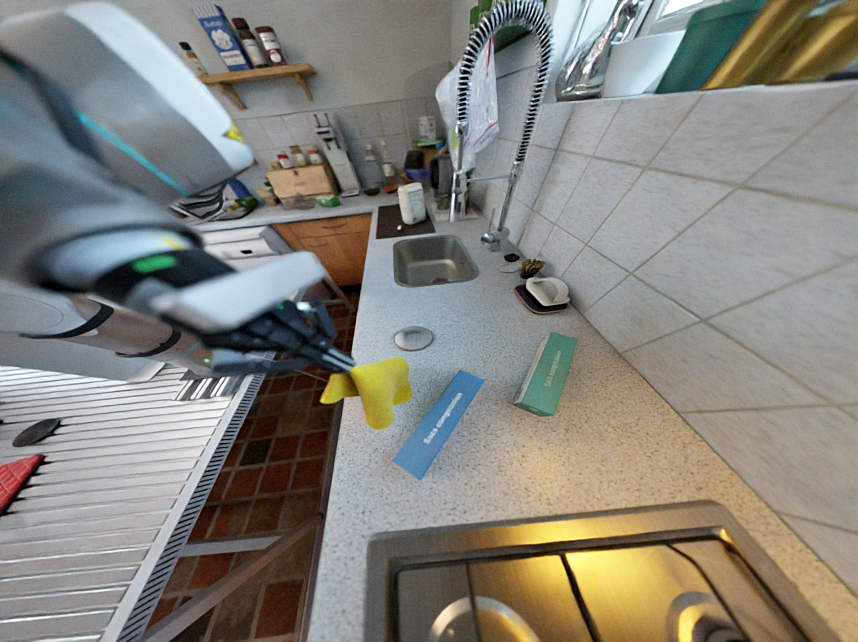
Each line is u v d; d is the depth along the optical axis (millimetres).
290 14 890
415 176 1307
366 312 554
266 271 113
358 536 258
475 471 294
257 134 1221
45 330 345
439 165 992
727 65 231
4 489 460
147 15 862
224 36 876
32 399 637
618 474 279
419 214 933
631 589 213
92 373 593
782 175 198
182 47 894
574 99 452
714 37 245
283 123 1189
